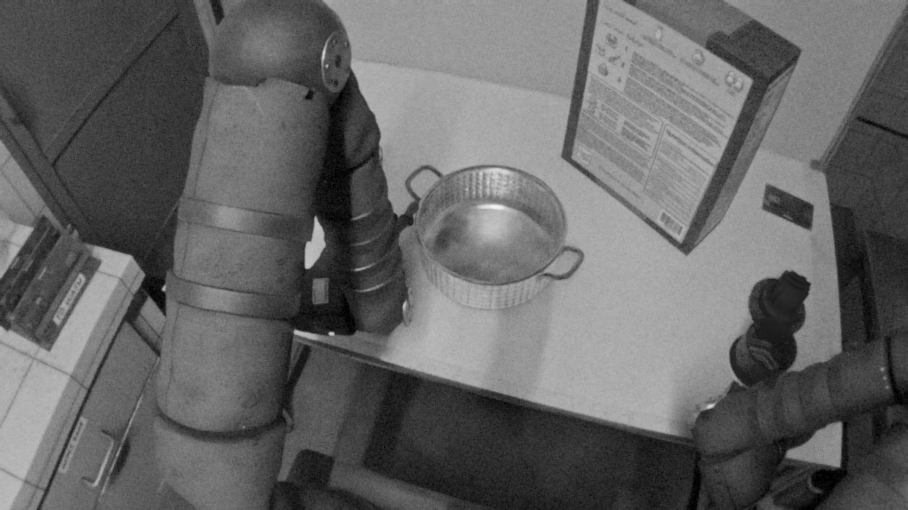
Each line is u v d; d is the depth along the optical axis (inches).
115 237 68.50
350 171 18.94
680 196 37.29
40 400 31.89
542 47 46.05
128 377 40.30
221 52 13.68
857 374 18.16
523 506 60.36
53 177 54.43
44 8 46.94
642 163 38.44
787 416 20.58
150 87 68.53
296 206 14.53
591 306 38.00
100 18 55.39
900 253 40.04
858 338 40.52
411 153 45.55
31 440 30.31
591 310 37.84
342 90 16.20
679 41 30.05
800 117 42.46
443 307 38.04
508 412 66.43
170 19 67.65
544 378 35.28
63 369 33.22
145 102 68.37
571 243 40.77
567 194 43.22
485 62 49.05
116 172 66.04
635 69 33.99
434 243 40.53
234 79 13.75
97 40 56.10
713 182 34.21
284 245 14.48
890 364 17.11
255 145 13.65
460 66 50.19
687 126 33.37
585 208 42.49
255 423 14.56
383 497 23.60
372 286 23.61
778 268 39.53
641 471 62.10
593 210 42.39
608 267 39.66
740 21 29.49
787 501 49.86
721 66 28.78
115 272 37.49
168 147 75.99
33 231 35.13
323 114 14.81
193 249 13.84
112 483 39.03
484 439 64.68
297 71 13.75
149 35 64.53
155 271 77.21
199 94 80.19
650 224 41.34
